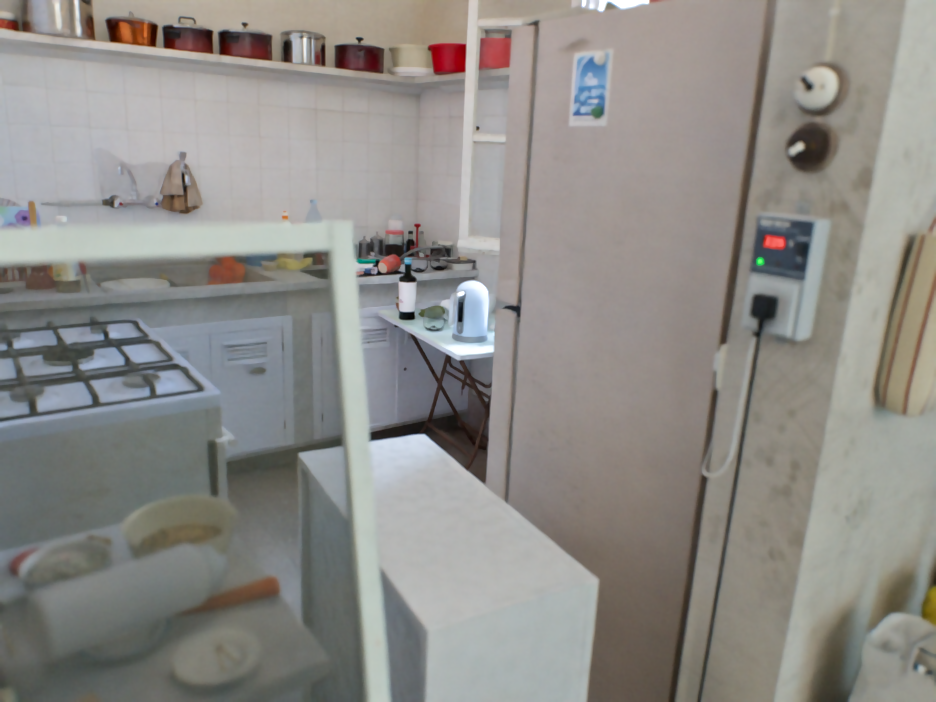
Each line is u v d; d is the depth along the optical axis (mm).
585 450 1738
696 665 1433
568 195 1683
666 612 1587
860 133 1062
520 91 1777
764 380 1237
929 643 1304
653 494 1578
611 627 1736
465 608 1212
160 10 3179
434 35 3848
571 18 1610
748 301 1183
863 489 1301
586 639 1337
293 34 3309
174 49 3061
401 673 1326
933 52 1069
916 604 1625
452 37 3720
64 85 3031
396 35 3858
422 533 1444
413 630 1255
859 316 1132
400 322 3245
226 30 3155
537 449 1886
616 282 1593
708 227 1385
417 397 3750
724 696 1386
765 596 1286
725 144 1334
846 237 1096
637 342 1564
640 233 1522
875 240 1103
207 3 3282
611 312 1616
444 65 3364
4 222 2991
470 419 3967
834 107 1080
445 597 1239
